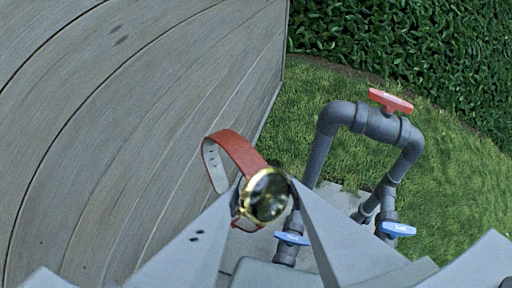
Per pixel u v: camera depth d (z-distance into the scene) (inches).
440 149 53.07
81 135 9.05
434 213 39.12
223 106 29.26
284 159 48.18
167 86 16.27
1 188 3.13
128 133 13.33
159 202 19.50
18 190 4.46
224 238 3.77
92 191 10.79
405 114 60.03
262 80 45.37
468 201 40.44
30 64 3.92
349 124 19.22
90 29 6.95
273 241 38.13
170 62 15.51
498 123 48.71
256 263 9.80
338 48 73.03
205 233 3.20
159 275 2.09
